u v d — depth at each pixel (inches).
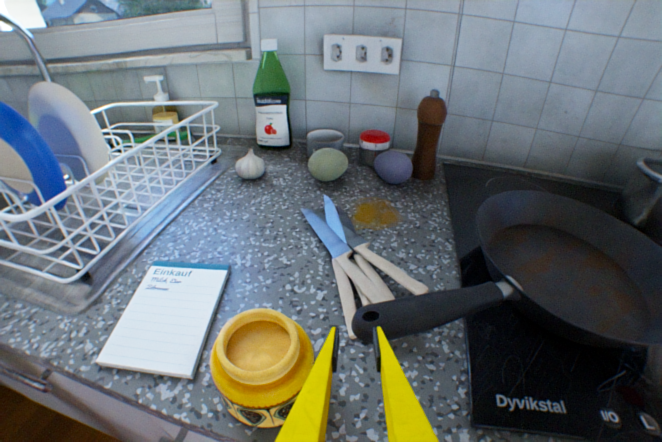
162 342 10.88
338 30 22.27
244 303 13.14
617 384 9.50
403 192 21.21
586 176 23.99
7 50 30.38
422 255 15.97
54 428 35.46
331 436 8.78
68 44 28.40
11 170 14.41
